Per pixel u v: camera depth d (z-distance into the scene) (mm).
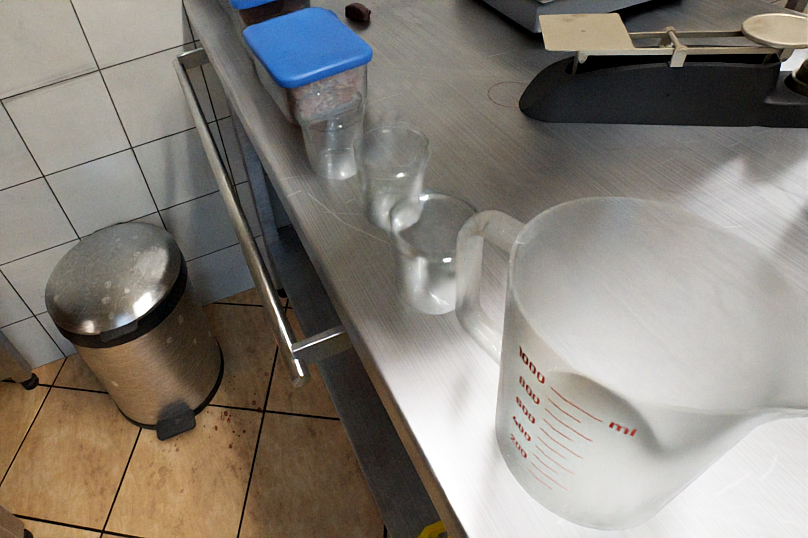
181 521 1158
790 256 417
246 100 715
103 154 1196
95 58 1067
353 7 836
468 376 384
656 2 746
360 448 992
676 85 531
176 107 1187
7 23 977
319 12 717
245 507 1160
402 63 726
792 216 444
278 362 1414
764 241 430
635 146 535
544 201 499
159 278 1110
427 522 886
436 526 778
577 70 594
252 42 676
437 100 648
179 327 1172
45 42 1018
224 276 1546
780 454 319
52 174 1183
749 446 325
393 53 750
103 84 1103
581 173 519
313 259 517
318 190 559
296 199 554
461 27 777
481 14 798
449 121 613
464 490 330
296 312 1244
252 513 1149
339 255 489
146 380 1182
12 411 1423
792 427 329
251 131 665
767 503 303
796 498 303
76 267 1154
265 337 1478
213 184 1343
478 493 327
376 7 871
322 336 474
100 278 1114
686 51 510
